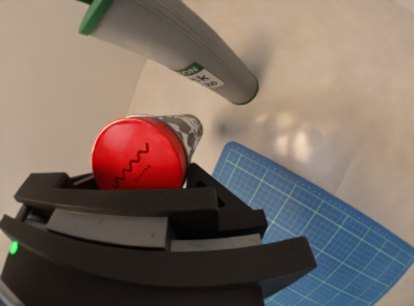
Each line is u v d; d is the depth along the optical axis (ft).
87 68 0.999
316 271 0.642
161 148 0.207
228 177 0.940
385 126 0.483
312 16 0.623
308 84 0.698
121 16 0.231
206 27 0.408
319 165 0.686
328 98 0.648
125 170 0.215
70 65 0.868
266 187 0.823
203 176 0.275
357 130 0.575
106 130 0.202
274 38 0.769
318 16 0.603
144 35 0.305
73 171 1.277
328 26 0.584
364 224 0.530
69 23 0.663
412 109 0.365
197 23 0.370
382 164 0.499
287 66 0.748
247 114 0.883
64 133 1.076
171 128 0.236
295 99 0.740
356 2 0.425
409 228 0.352
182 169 0.216
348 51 0.551
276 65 0.780
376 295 0.369
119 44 0.320
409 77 0.343
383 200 0.485
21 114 0.676
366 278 0.456
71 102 1.023
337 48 0.583
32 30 0.443
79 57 0.895
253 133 0.867
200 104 1.048
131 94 1.466
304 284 0.667
